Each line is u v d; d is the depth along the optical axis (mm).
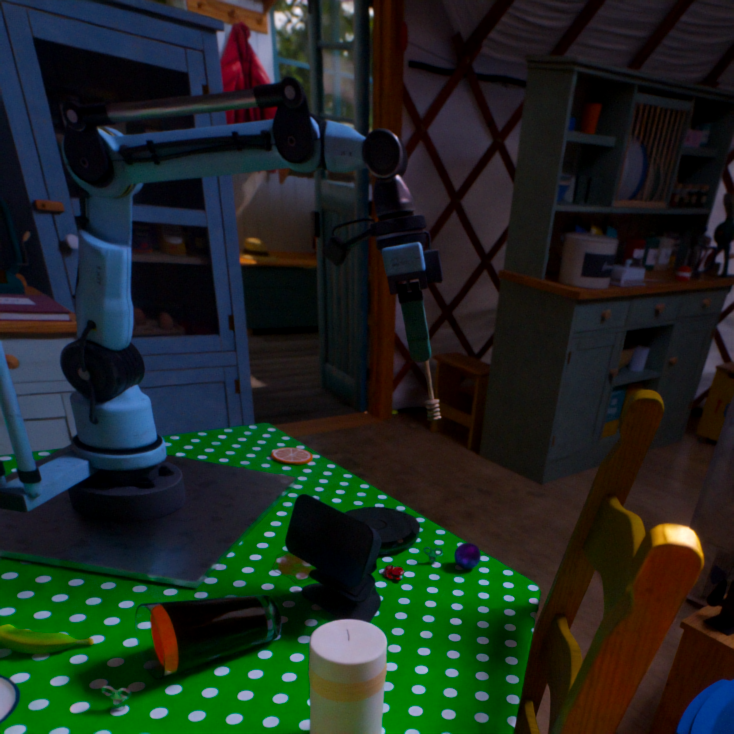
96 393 1034
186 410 2469
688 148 3460
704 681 1752
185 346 2368
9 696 768
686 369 3881
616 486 930
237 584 1015
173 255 2283
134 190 943
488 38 3299
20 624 889
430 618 995
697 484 3647
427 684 870
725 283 3674
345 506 1271
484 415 3565
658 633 573
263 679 846
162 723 770
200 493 1215
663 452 4019
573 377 3223
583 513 961
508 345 3317
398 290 927
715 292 3707
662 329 3642
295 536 956
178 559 1028
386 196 877
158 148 880
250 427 1543
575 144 3190
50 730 749
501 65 3461
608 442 3662
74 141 875
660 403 868
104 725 761
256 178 5094
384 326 3700
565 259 3013
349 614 971
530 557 2780
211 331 2418
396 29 3128
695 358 3892
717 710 951
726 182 3953
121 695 772
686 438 4272
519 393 3354
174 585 995
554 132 2863
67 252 2058
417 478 3325
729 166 3951
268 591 1008
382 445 3635
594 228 3297
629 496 3422
